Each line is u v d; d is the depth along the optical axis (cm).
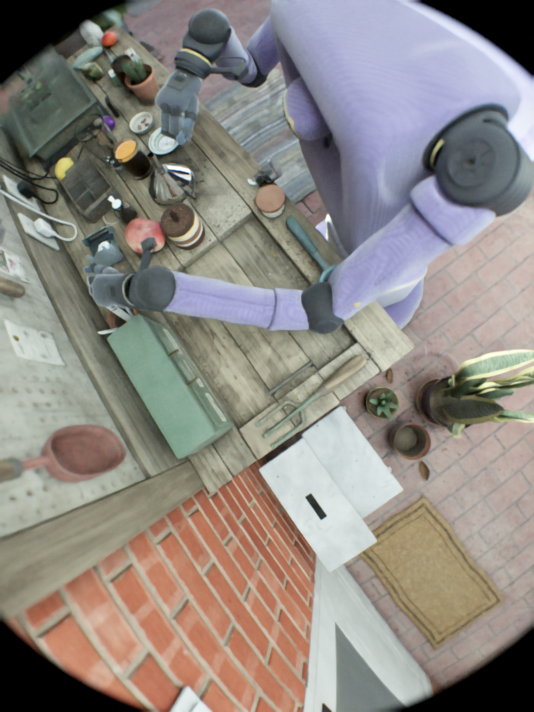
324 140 61.2
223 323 80.1
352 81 37.1
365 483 125.6
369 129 37.2
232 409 76.8
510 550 133.9
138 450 59.4
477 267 153.7
